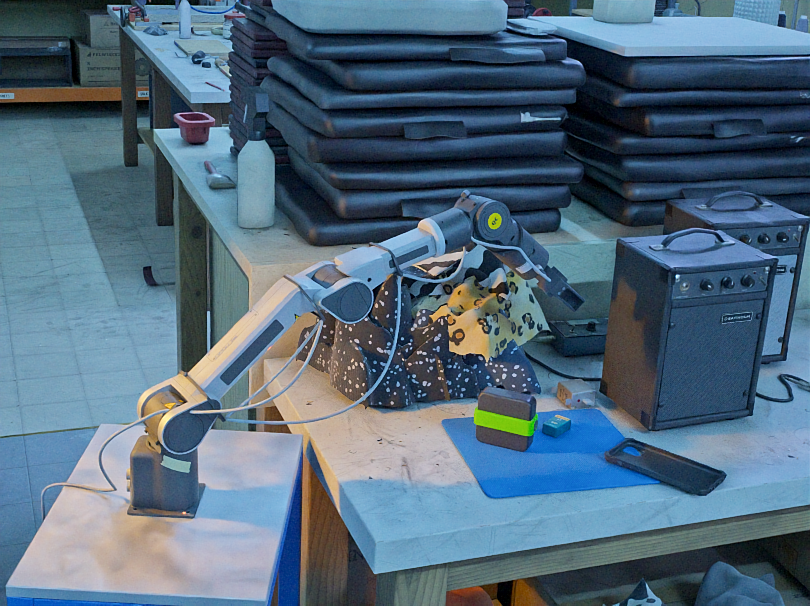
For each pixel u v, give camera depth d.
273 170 2.223
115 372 3.935
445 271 1.985
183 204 2.961
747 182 2.436
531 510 1.650
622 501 1.686
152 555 1.496
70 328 4.270
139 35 5.289
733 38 2.415
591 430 1.884
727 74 2.304
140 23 5.433
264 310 1.596
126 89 6.296
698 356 1.864
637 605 2.098
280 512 1.609
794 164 2.448
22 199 5.761
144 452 1.572
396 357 1.931
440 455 1.788
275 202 2.377
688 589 2.288
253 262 2.057
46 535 1.527
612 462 1.775
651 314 1.838
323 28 2.059
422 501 1.658
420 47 2.095
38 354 4.040
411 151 2.176
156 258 5.040
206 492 1.649
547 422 1.861
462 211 1.726
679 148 2.362
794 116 2.403
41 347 4.097
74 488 1.641
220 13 6.110
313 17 2.052
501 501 1.669
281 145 2.557
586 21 2.558
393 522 1.601
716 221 2.031
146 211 5.677
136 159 6.443
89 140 6.965
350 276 1.631
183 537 1.539
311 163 2.259
